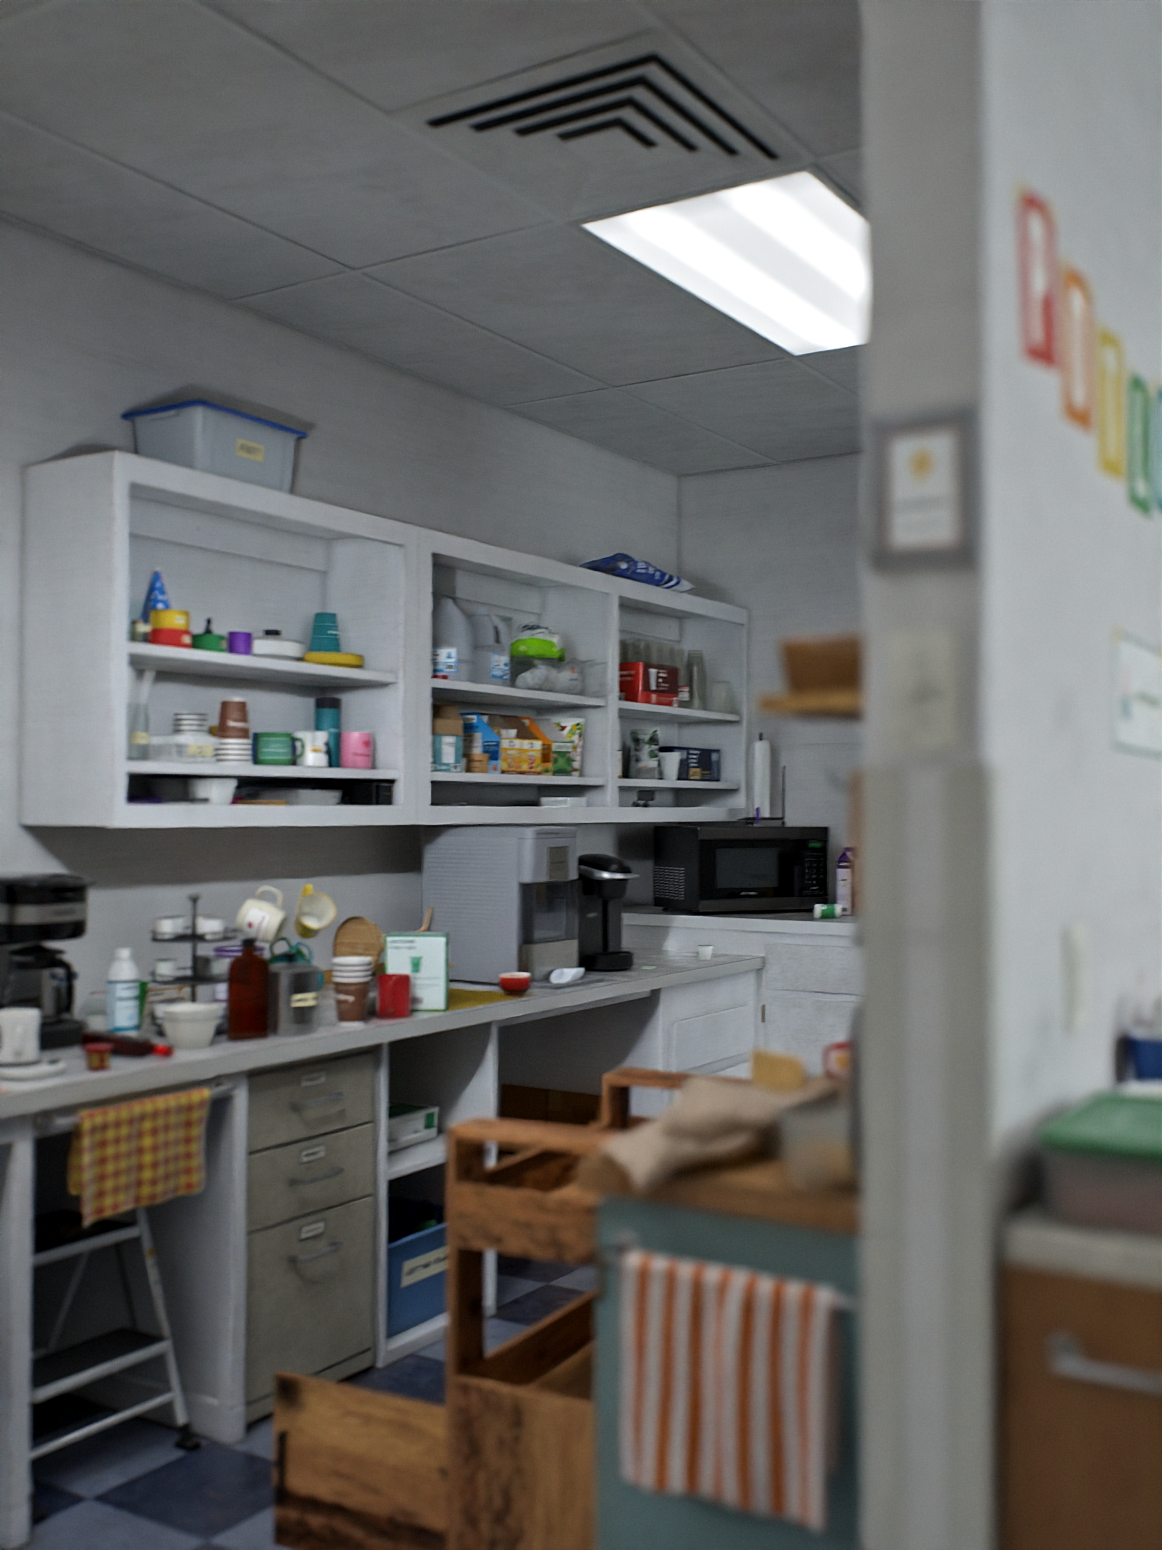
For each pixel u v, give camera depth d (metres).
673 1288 1.609
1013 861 1.462
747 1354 1.557
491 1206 2.254
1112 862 1.790
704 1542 1.645
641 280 3.806
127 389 3.700
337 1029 3.385
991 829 1.397
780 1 2.488
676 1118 1.697
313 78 2.750
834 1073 2.264
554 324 4.153
